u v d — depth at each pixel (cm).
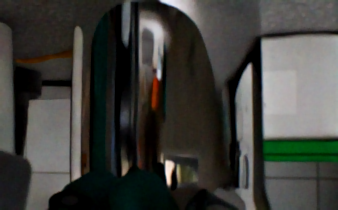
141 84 31.2
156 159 30.8
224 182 31.1
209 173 30.8
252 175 32.1
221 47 31.5
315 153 44.2
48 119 101.9
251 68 32.5
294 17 41.1
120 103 31.6
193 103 30.9
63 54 53.6
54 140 101.1
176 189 30.6
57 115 101.1
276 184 84.9
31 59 56.2
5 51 42.3
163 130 30.8
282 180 84.6
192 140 30.8
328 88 44.8
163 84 31.0
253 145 32.3
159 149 30.8
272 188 85.2
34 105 103.2
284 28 44.7
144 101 31.1
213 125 31.0
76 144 33.7
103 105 32.1
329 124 44.5
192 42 31.1
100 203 27.8
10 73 42.8
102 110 32.1
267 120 46.1
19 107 65.7
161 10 31.3
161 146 30.8
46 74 71.0
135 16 31.6
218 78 31.3
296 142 44.7
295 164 84.0
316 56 45.2
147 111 31.0
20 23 43.7
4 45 42.2
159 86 31.0
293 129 45.3
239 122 31.7
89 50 33.0
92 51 32.8
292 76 45.7
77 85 33.9
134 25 31.5
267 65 46.5
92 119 32.5
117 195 24.7
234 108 31.6
